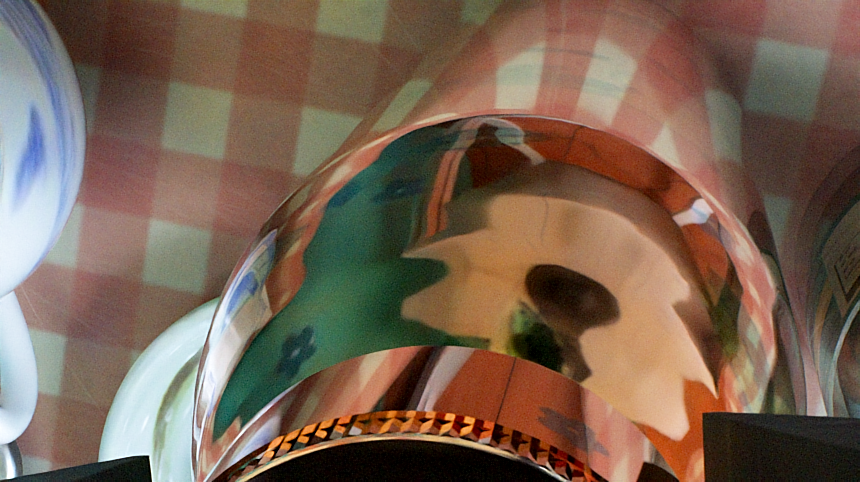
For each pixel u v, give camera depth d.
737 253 0.221
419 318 0.190
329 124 0.427
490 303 0.191
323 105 0.426
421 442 0.155
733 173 0.265
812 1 0.399
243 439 0.173
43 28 0.394
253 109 0.429
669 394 0.192
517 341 0.186
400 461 0.156
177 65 0.430
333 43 0.421
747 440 0.167
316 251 0.211
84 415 0.459
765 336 0.215
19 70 0.383
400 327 0.190
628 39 0.323
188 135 0.434
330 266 0.205
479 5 0.413
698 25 0.405
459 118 0.231
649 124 0.248
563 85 0.257
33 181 0.388
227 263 0.441
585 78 0.267
